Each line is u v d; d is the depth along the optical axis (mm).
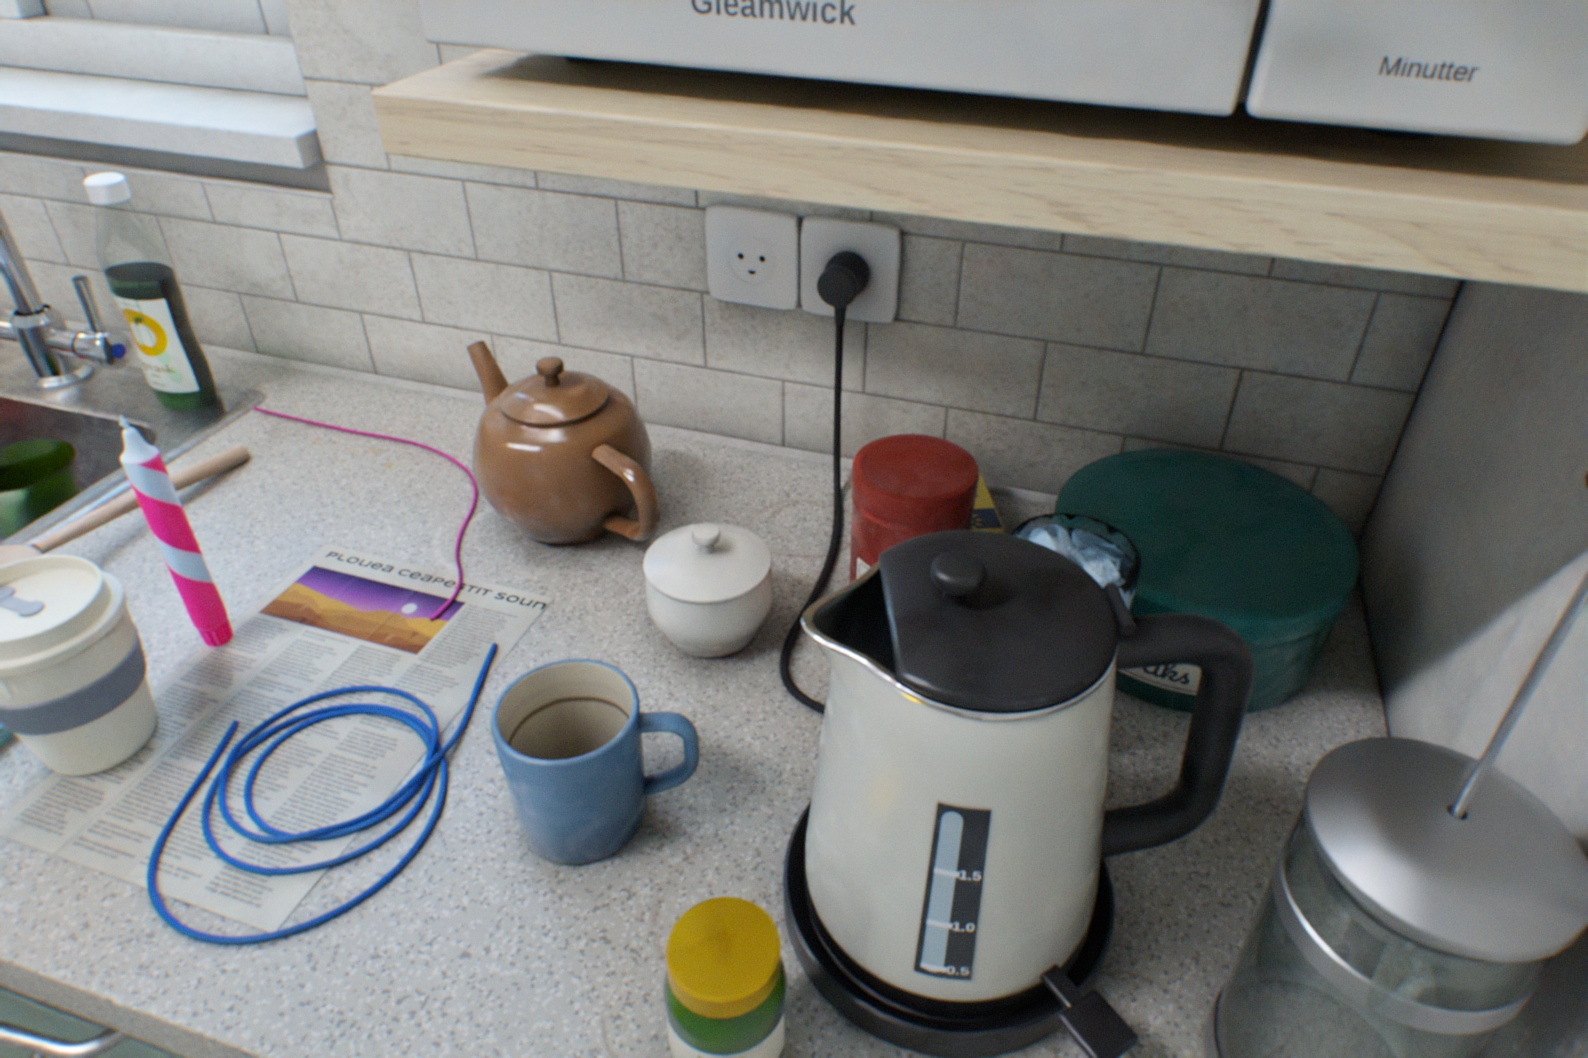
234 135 935
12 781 642
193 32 1038
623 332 952
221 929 561
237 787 639
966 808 437
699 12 398
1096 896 565
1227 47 348
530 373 1013
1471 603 598
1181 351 803
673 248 888
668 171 412
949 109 419
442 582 805
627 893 583
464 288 980
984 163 373
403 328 1030
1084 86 369
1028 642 432
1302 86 347
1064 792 445
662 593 701
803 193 400
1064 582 467
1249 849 612
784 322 895
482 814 626
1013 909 470
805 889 559
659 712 586
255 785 641
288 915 568
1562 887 373
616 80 453
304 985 536
